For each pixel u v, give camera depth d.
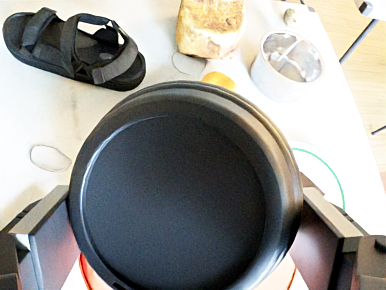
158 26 0.648
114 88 0.551
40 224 0.071
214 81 0.541
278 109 0.615
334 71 0.698
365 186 0.581
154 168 0.082
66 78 0.553
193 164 0.080
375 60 1.914
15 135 0.489
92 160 0.084
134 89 0.570
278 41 0.640
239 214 0.078
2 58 0.545
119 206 0.085
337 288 0.069
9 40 0.531
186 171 0.081
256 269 0.076
